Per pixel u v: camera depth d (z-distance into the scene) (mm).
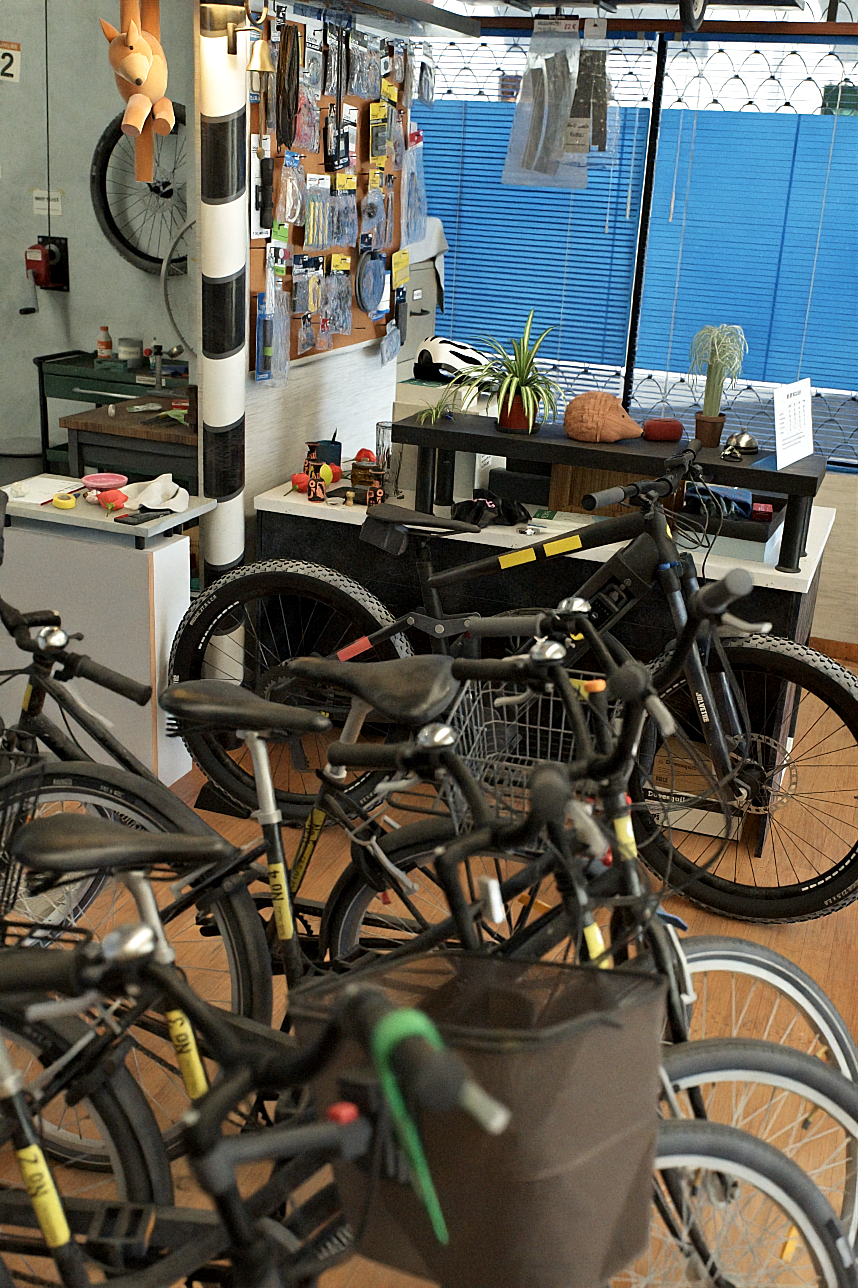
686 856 3457
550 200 4906
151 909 1727
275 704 2080
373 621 3254
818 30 4330
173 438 4025
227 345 3511
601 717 1835
